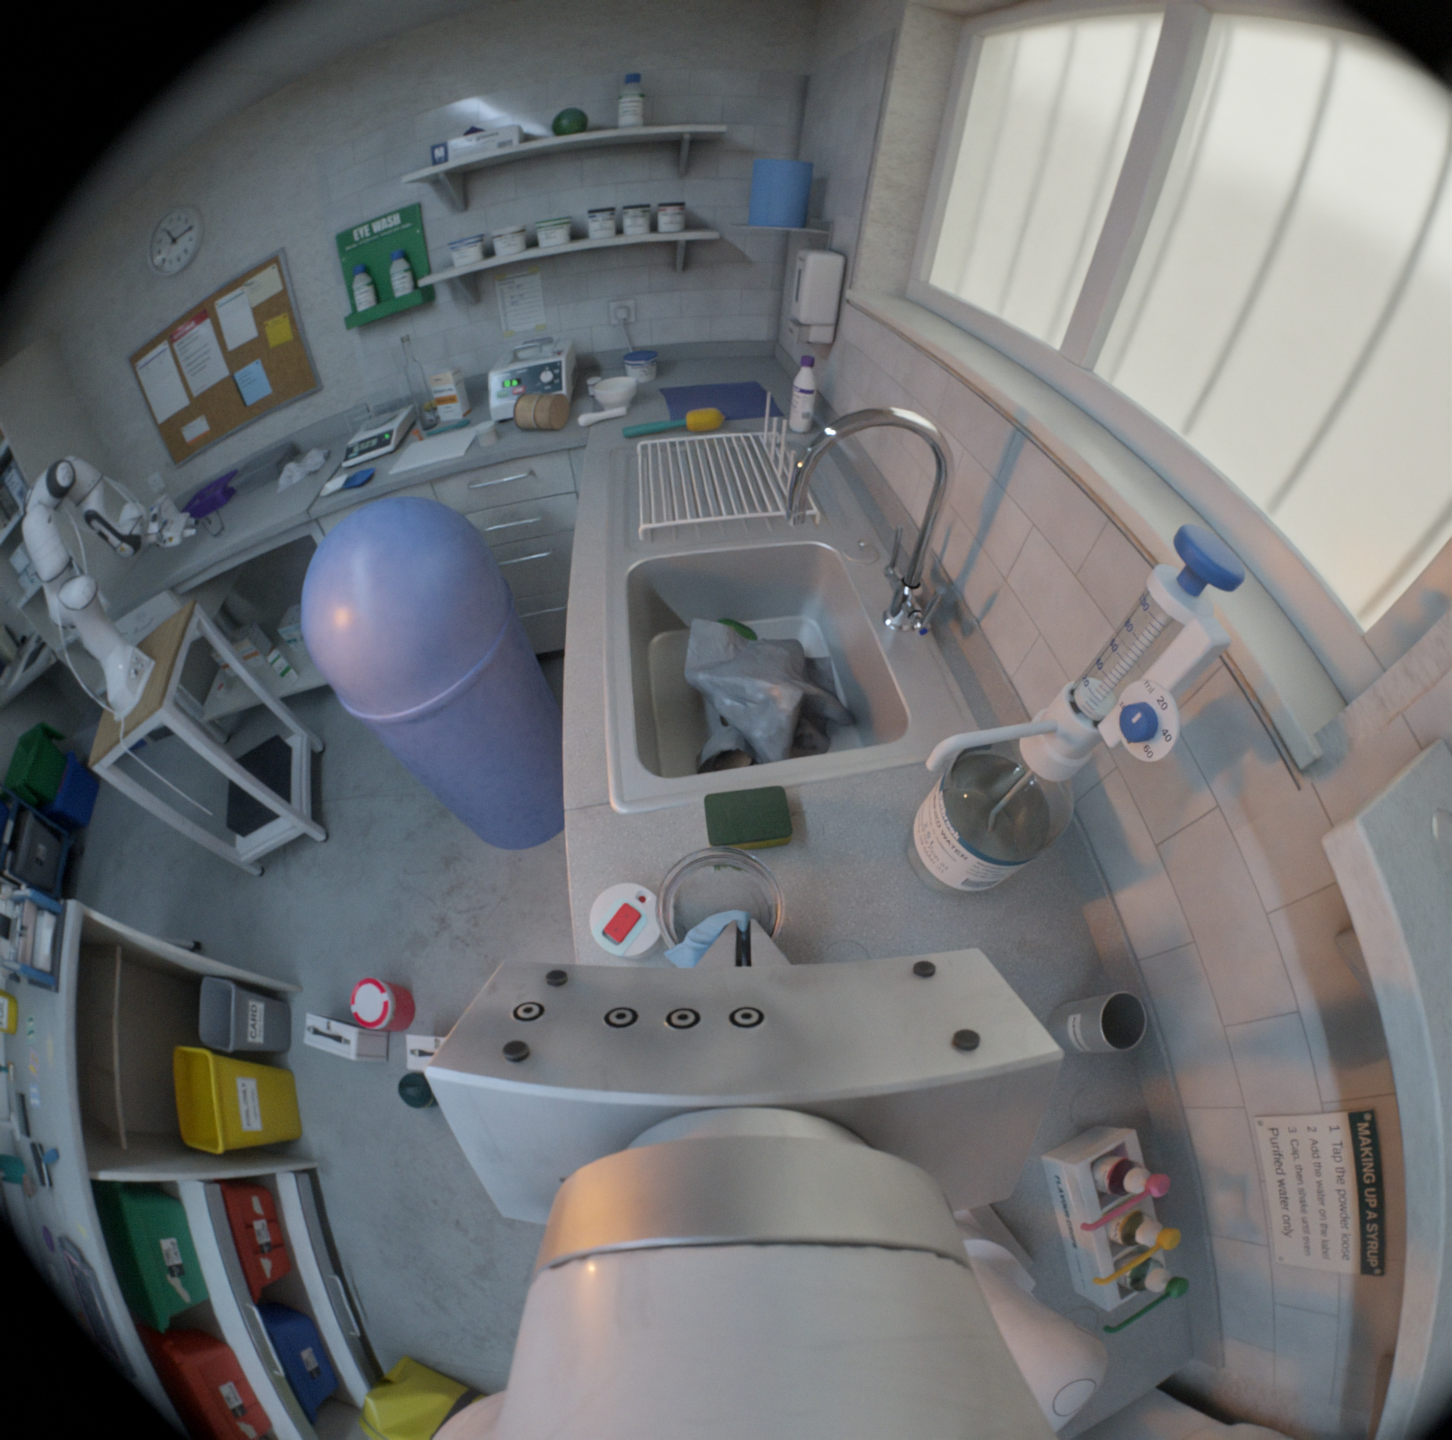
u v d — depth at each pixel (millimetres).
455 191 627
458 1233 815
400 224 659
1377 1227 120
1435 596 203
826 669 978
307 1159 776
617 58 445
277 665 1330
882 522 965
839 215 785
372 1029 1043
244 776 950
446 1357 537
